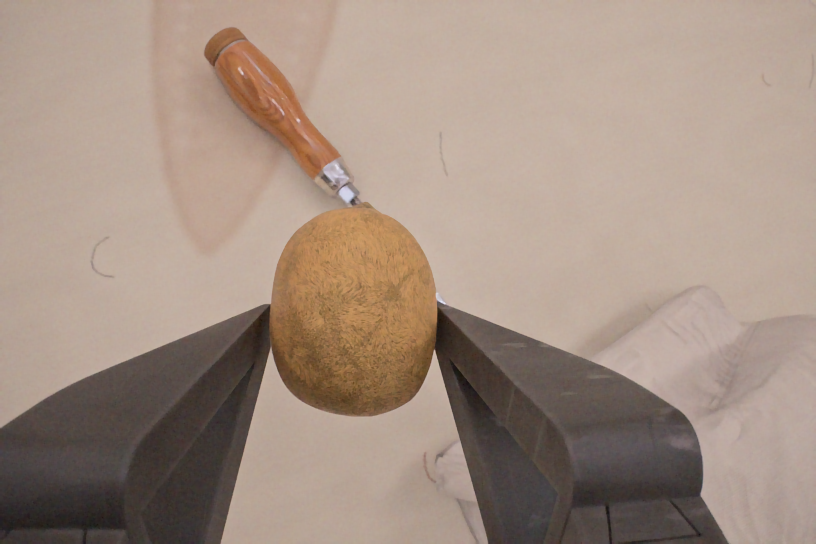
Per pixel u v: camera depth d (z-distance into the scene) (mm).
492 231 340
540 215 348
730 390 266
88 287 298
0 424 274
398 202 336
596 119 370
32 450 66
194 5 349
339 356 113
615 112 374
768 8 421
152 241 310
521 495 107
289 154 333
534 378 93
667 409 79
